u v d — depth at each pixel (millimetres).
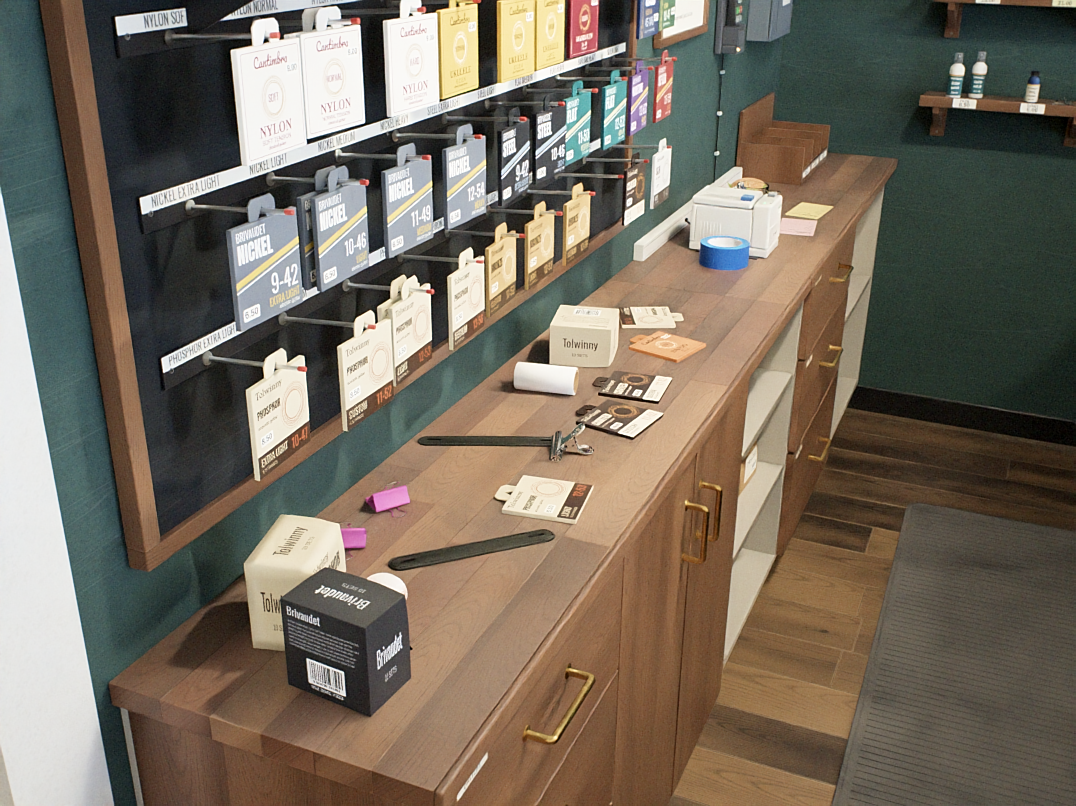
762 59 3535
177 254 1203
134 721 1271
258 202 1155
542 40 1684
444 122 1673
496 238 1693
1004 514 3425
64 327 1104
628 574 1627
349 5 1404
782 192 3307
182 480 1274
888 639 2837
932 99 3468
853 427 3973
